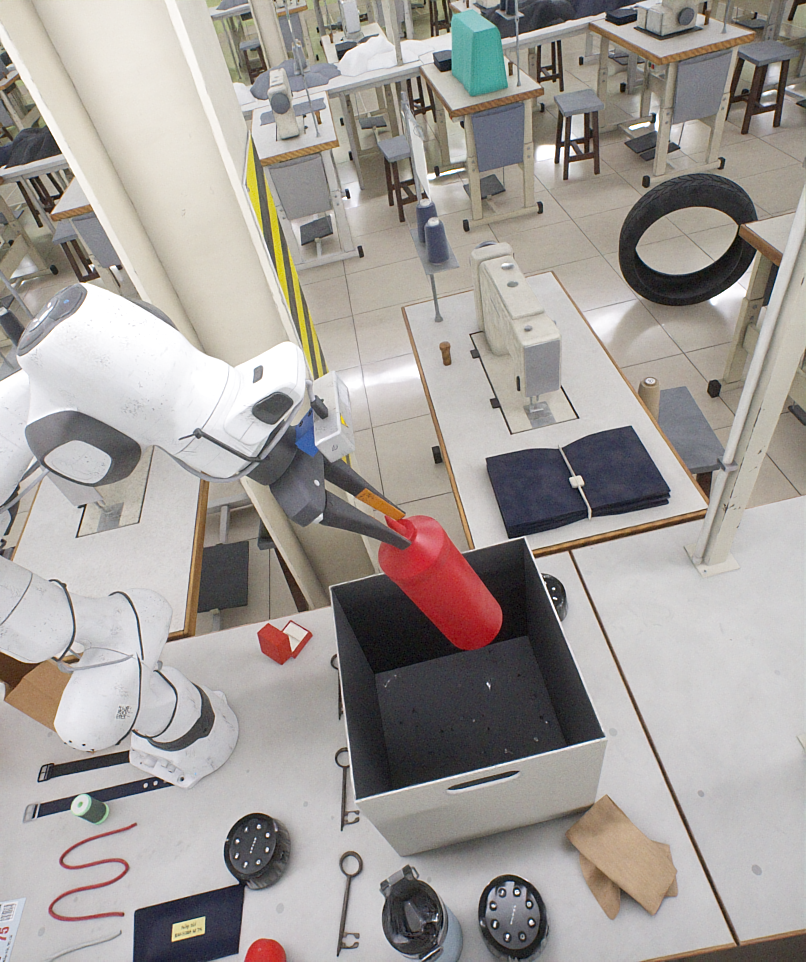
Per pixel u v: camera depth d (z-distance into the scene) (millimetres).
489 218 3954
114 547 1588
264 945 890
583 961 858
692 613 1179
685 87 3515
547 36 4210
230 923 961
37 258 4691
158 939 965
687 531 1305
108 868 1056
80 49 771
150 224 935
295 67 3447
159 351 440
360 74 4353
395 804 784
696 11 3571
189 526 1590
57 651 854
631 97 5100
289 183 3571
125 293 4328
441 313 2050
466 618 699
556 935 883
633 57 4957
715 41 3420
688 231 3510
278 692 1226
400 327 3375
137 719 919
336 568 1632
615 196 3959
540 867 943
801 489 2191
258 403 467
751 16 5844
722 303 3001
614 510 1363
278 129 3593
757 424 949
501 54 3417
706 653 1121
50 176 5581
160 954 951
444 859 974
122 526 1640
